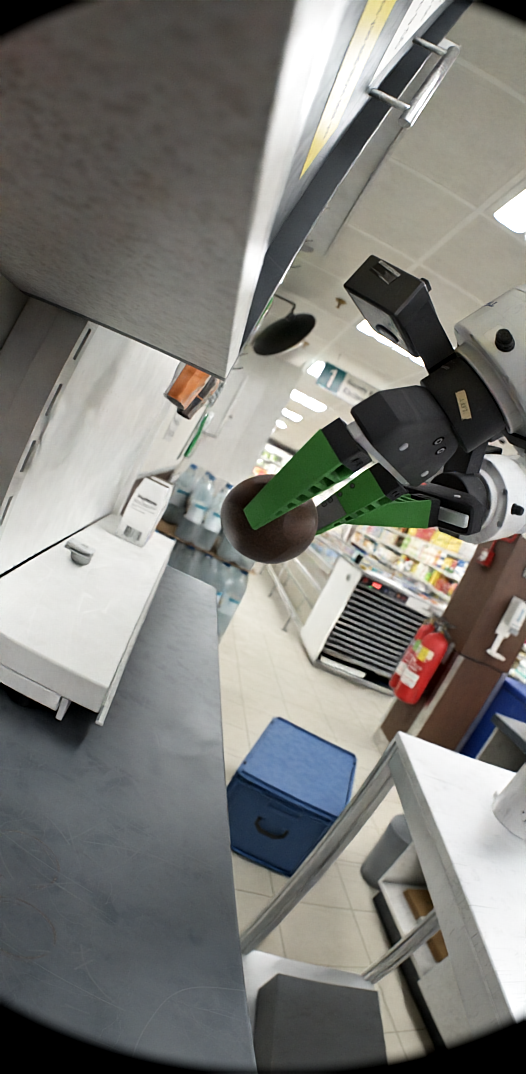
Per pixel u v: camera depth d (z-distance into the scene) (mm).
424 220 1649
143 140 79
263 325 4112
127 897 240
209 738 508
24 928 173
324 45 53
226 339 233
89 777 347
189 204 105
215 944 227
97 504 889
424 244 1825
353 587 4047
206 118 66
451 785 694
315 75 63
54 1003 130
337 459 266
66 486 610
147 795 362
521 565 2665
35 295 323
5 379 354
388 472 345
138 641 672
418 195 1504
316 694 3499
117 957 185
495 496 447
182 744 471
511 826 586
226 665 3269
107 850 276
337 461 266
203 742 494
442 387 277
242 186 88
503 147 1032
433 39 323
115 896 236
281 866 1445
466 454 442
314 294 2956
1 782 283
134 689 535
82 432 566
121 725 449
